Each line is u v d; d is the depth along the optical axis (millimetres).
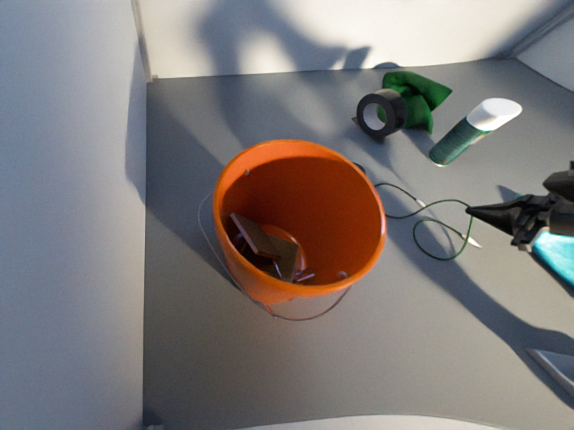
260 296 577
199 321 634
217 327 629
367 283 679
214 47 946
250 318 639
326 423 551
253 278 427
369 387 577
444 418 566
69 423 257
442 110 965
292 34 933
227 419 549
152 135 895
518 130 919
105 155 431
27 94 226
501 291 677
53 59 278
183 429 541
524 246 582
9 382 182
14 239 196
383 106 817
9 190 195
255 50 968
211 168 836
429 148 883
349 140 894
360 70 1061
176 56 960
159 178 817
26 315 203
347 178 523
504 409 580
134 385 504
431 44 1009
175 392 569
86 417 292
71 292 280
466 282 683
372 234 466
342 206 555
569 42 1003
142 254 677
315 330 628
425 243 730
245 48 959
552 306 670
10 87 204
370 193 485
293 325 633
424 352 610
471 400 580
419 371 593
